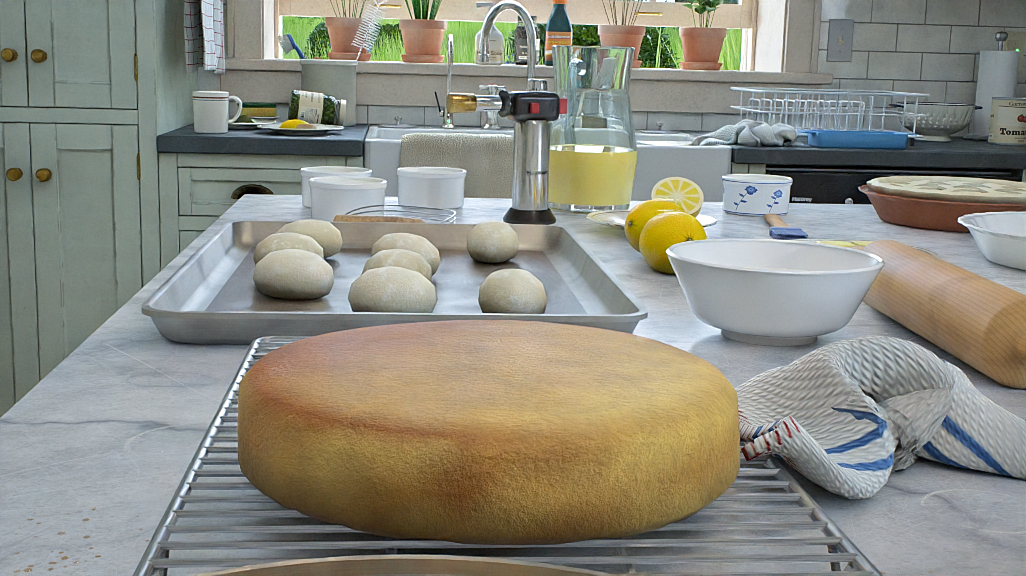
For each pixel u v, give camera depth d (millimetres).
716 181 2921
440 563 360
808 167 3019
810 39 3489
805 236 1398
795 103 3519
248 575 350
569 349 574
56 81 2784
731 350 869
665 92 3483
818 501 574
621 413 484
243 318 827
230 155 2841
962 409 633
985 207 1484
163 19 2881
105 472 588
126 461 604
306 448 475
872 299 984
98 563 485
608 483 463
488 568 360
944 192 1502
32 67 2772
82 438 638
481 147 2850
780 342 887
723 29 3535
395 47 19821
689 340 896
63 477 580
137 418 674
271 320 834
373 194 1457
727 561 457
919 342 909
